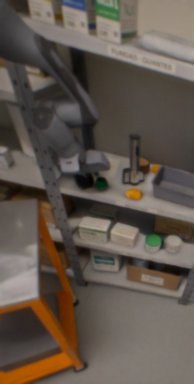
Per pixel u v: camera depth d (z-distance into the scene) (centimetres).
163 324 154.7
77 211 141.5
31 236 73.6
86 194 99.4
